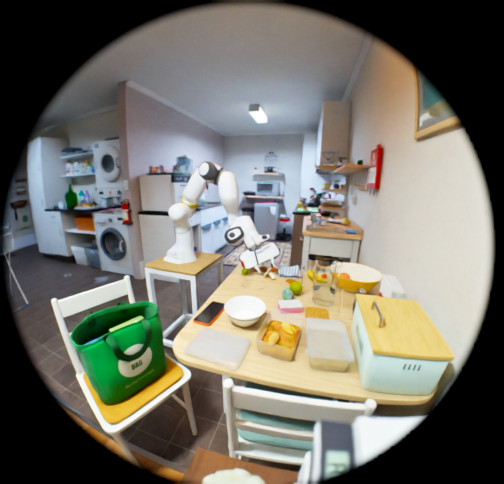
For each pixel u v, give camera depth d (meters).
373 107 1.413
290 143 4.647
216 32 1.396
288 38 1.458
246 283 1.077
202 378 1.364
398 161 0.989
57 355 1.407
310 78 2.131
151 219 2.574
